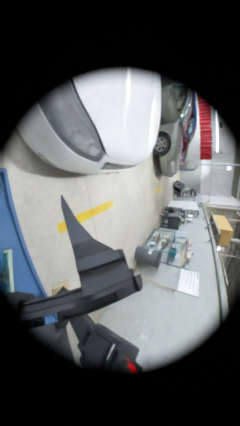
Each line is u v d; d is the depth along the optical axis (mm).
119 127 703
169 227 5163
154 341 1582
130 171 2475
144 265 3331
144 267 3257
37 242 1025
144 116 913
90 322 269
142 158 1171
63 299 63
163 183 5315
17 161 785
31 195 936
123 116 690
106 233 1981
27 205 915
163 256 3566
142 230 3455
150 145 1249
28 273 361
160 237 4625
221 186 10064
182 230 4885
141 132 954
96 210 1717
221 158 9228
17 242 326
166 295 2353
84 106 461
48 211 1101
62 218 1252
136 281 73
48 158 686
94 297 53
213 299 1980
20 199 856
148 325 1848
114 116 632
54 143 552
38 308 55
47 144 562
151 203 3954
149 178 3558
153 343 1556
